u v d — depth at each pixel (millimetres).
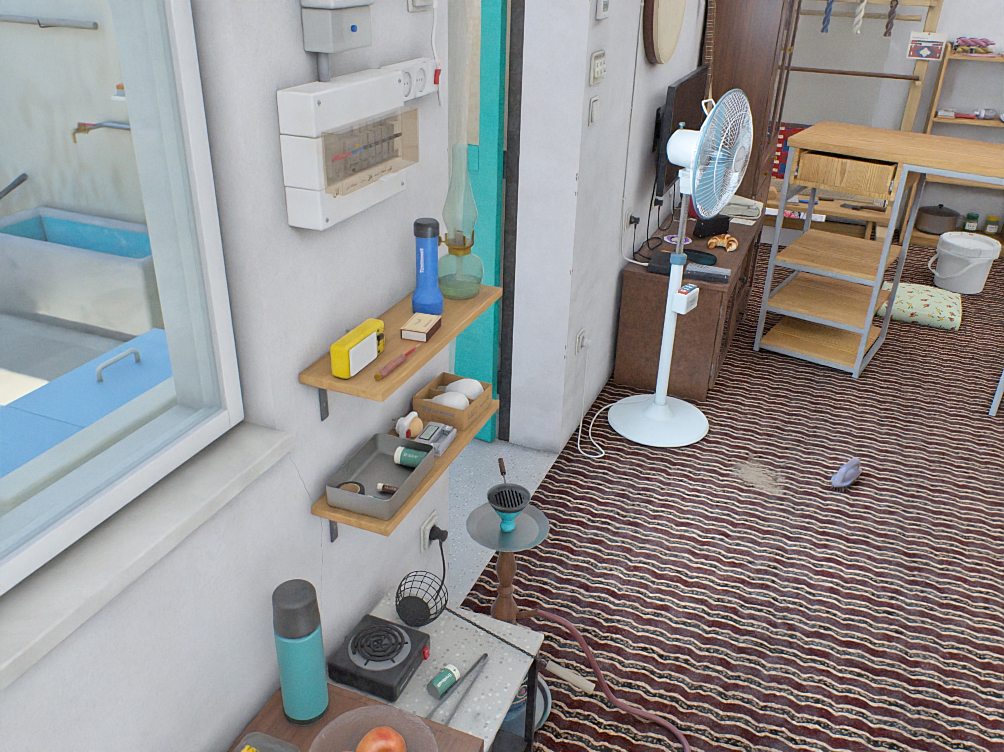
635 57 3055
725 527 2796
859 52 5446
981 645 2354
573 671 2230
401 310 1662
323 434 1533
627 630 2367
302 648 1372
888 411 3524
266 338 1314
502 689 1636
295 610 1338
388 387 1381
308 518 1542
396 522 1514
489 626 1784
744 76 4123
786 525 2815
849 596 2516
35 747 1038
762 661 2279
